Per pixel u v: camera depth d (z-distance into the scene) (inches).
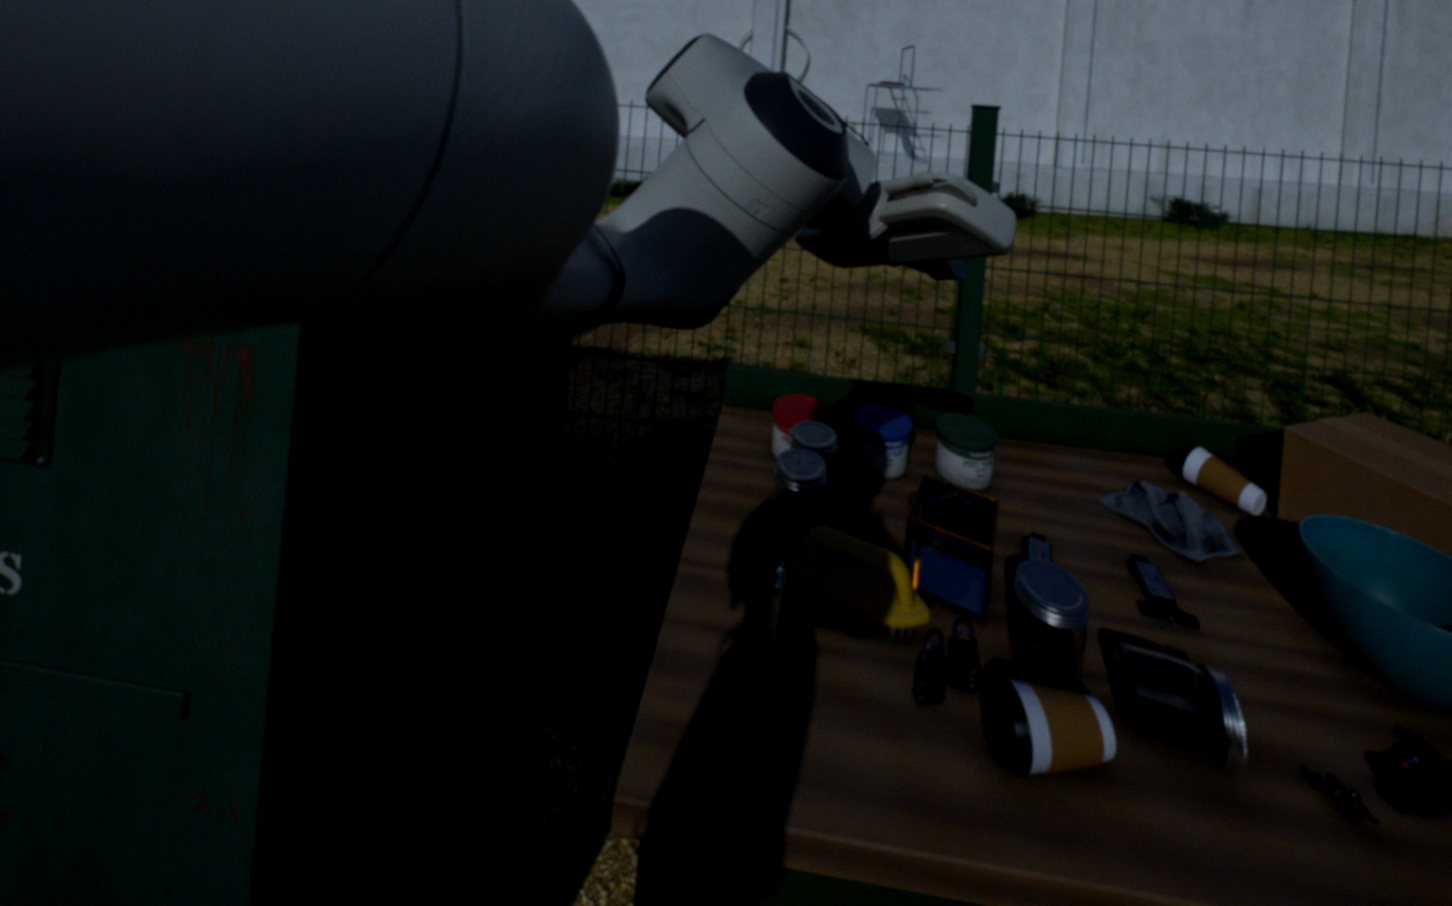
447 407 29.50
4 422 20.94
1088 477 38.64
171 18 2.96
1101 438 42.04
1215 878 18.19
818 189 12.86
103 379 20.89
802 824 18.77
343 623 23.45
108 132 2.82
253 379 20.39
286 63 3.38
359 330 22.97
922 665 23.03
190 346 20.61
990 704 21.82
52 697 20.93
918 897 18.76
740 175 12.53
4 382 20.95
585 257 10.78
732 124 12.85
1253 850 18.98
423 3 4.21
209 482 20.49
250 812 20.22
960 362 63.72
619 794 19.21
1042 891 17.91
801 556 28.29
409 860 29.53
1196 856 18.71
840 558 28.35
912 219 16.95
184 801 20.44
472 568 33.38
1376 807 20.49
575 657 56.55
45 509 21.03
